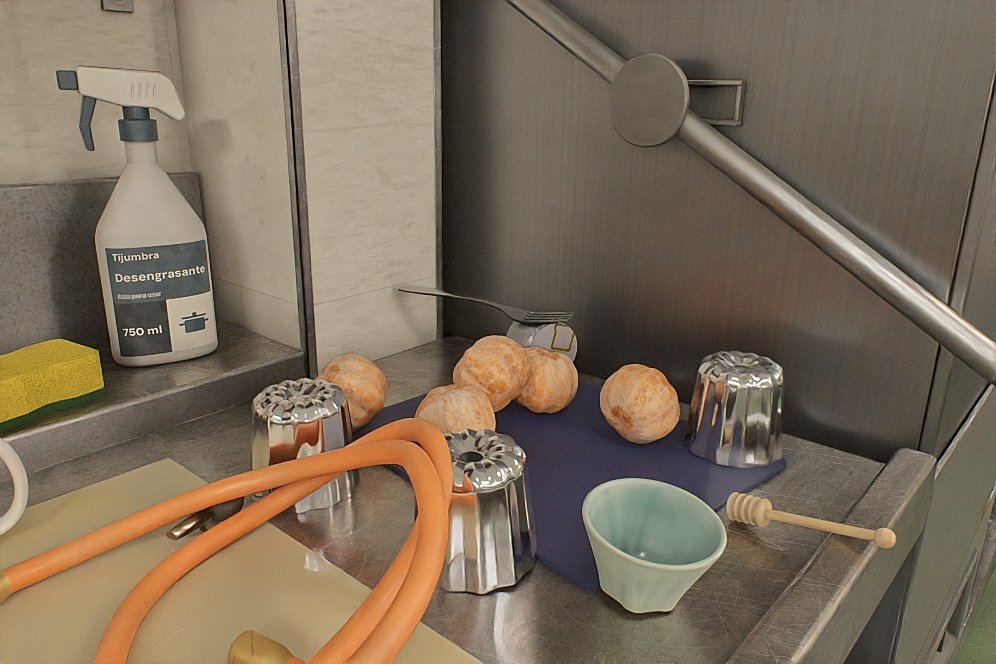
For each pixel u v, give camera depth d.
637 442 0.640
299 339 0.782
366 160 0.781
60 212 0.734
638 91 0.685
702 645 0.422
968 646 1.747
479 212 0.901
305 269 0.751
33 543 0.502
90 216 0.755
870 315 0.637
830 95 0.619
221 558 0.490
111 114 0.772
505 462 0.457
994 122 0.551
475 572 0.456
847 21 0.599
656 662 0.409
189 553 0.472
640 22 0.713
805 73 0.628
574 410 0.715
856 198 0.623
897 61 0.582
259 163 0.757
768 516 0.522
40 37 0.711
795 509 0.561
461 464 0.453
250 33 0.718
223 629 0.427
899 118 0.590
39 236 0.724
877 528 0.498
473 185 0.898
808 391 0.686
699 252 0.726
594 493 0.464
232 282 0.845
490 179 0.878
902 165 0.596
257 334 0.818
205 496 0.503
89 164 0.766
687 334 0.755
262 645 0.386
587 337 0.837
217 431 0.669
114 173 0.787
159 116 0.809
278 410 0.533
